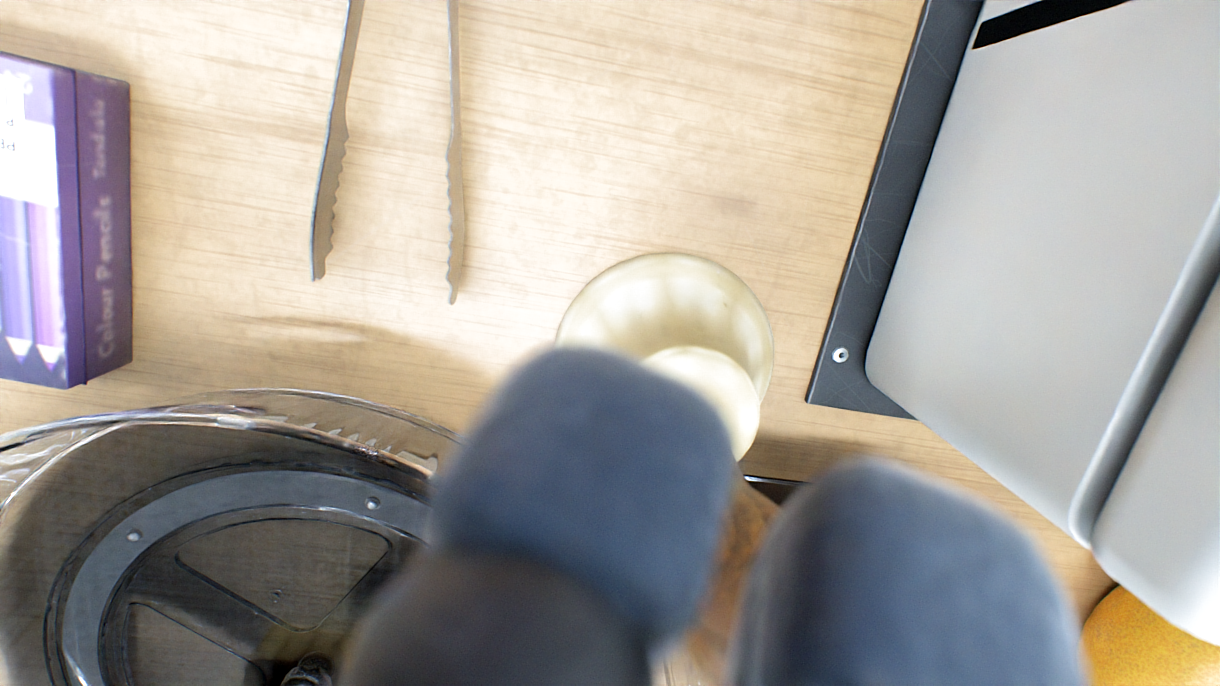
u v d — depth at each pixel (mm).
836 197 201
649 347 166
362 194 192
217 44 176
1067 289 130
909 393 181
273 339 205
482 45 180
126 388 208
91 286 179
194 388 209
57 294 169
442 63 181
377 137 187
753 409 164
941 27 182
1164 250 110
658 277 195
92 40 174
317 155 187
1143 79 119
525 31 180
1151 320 110
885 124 194
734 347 177
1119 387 114
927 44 184
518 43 181
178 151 185
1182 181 108
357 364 210
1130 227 117
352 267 199
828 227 204
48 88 153
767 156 195
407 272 200
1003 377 144
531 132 189
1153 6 120
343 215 193
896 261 203
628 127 190
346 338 206
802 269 208
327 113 184
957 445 160
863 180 200
